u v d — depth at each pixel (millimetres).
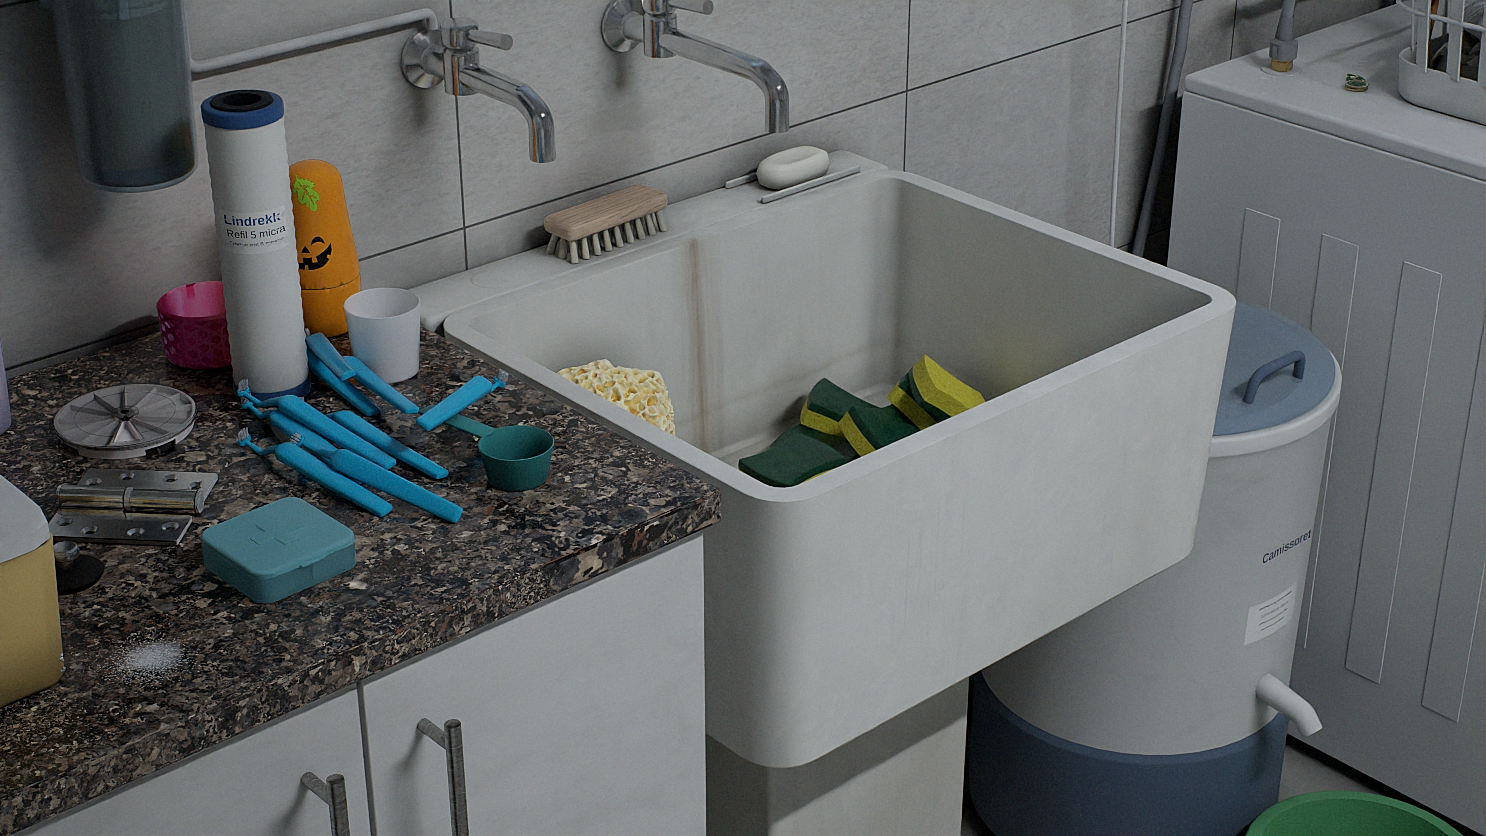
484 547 1592
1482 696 2644
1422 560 2649
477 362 1863
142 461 1707
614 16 2152
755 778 2150
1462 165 2445
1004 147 2634
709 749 2196
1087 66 2688
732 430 2319
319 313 1886
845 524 1784
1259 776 2614
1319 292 2641
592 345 2152
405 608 1519
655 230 2217
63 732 1389
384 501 1636
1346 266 2600
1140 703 2508
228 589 1541
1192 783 2558
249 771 1472
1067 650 2512
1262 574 2459
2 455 1716
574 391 1905
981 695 2679
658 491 1665
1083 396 1946
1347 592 2750
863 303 2396
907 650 1912
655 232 2215
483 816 1638
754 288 2278
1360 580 2727
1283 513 2437
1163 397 2036
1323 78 2680
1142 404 2016
